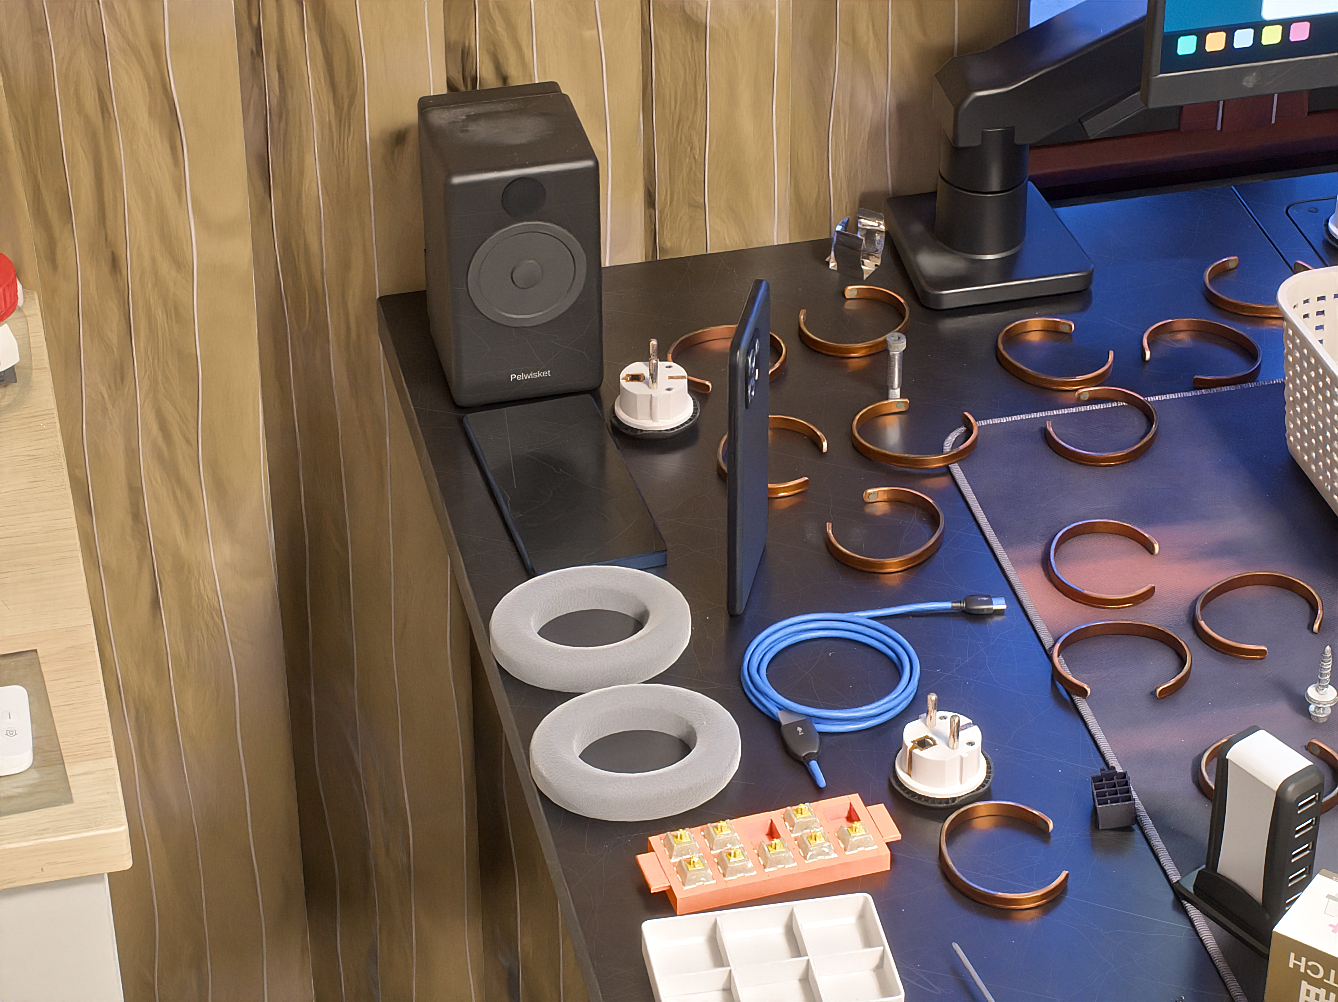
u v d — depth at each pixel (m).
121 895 2.307
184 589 2.140
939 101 1.984
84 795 1.645
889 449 1.879
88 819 1.630
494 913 2.379
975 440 1.869
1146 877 1.592
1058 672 1.702
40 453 1.880
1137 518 1.819
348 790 2.292
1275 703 1.692
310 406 2.119
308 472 2.152
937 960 1.548
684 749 1.667
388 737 2.229
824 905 1.560
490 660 1.735
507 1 1.956
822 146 2.107
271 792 2.232
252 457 2.084
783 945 1.554
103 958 1.684
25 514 1.834
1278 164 2.357
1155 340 1.967
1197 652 1.725
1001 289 1.990
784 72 2.015
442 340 1.918
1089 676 1.710
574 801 1.625
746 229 2.071
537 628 1.743
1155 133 2.316
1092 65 1.955
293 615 2.233
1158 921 1.568
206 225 1.988
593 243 1.867
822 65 2.075
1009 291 1.992
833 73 2.074
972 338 1.969
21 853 1.619
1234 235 2.061
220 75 1.936
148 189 1.974
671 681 1.714
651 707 1.673
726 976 1.526
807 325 1.982
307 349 2.094
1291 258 2.039
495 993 2.423
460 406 1.916
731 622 1.753
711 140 2.041
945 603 1.756
